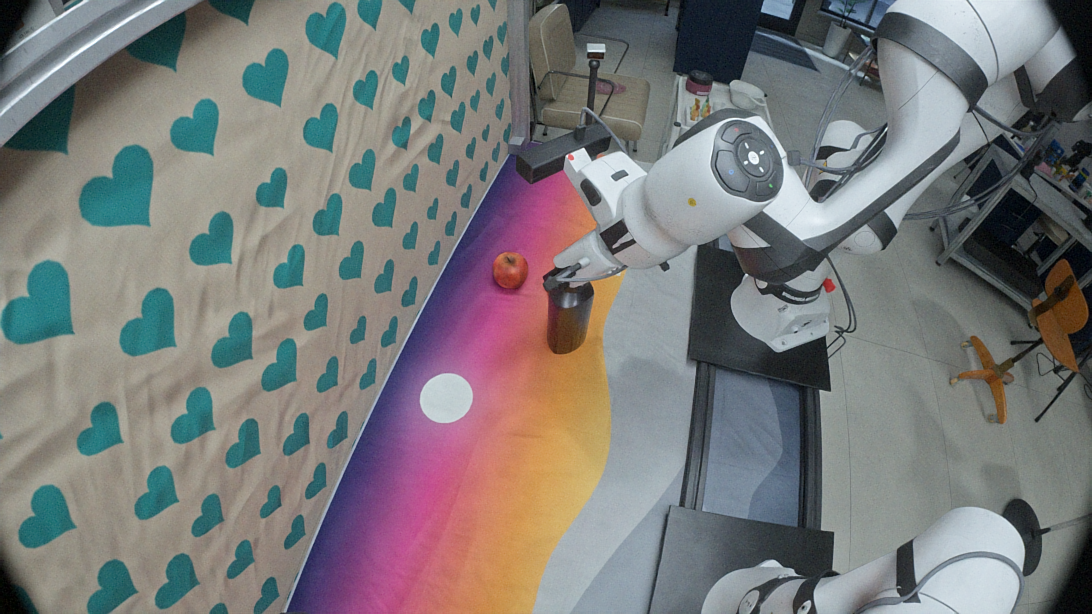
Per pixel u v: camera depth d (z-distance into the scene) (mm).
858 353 1573
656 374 721
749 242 367
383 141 532
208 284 312
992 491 1139
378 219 576
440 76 625
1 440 130
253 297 373
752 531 528
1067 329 857
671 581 495
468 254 880
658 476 618
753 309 701
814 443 612
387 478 612
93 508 203
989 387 1433
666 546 524
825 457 1319
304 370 482
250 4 256
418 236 716
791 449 633
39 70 108
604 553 552
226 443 361
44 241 156
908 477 1238
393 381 710
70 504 182
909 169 264
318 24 342
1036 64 183
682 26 2757
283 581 476
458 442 650
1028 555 907
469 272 852
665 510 586
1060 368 1243
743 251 379
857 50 3951
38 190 144
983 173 1888
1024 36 150
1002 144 1680
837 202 320
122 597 218
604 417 676
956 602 159
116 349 226
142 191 225
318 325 494
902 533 1116
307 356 483
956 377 1432
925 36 201
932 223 2083
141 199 226
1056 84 170
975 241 1702
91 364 205
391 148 556
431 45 566
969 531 196
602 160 416
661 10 4280
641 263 411
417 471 620
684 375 720
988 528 188
